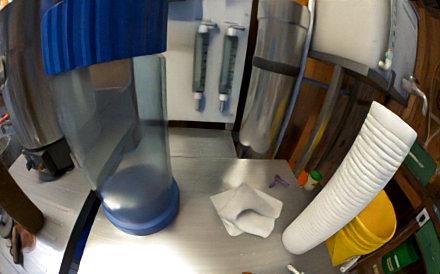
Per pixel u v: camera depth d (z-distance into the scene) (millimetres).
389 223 175
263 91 315
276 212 255
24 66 123
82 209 223
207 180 323
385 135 68
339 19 188
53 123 222
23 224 111
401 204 536
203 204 273
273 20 227
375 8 83
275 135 372
